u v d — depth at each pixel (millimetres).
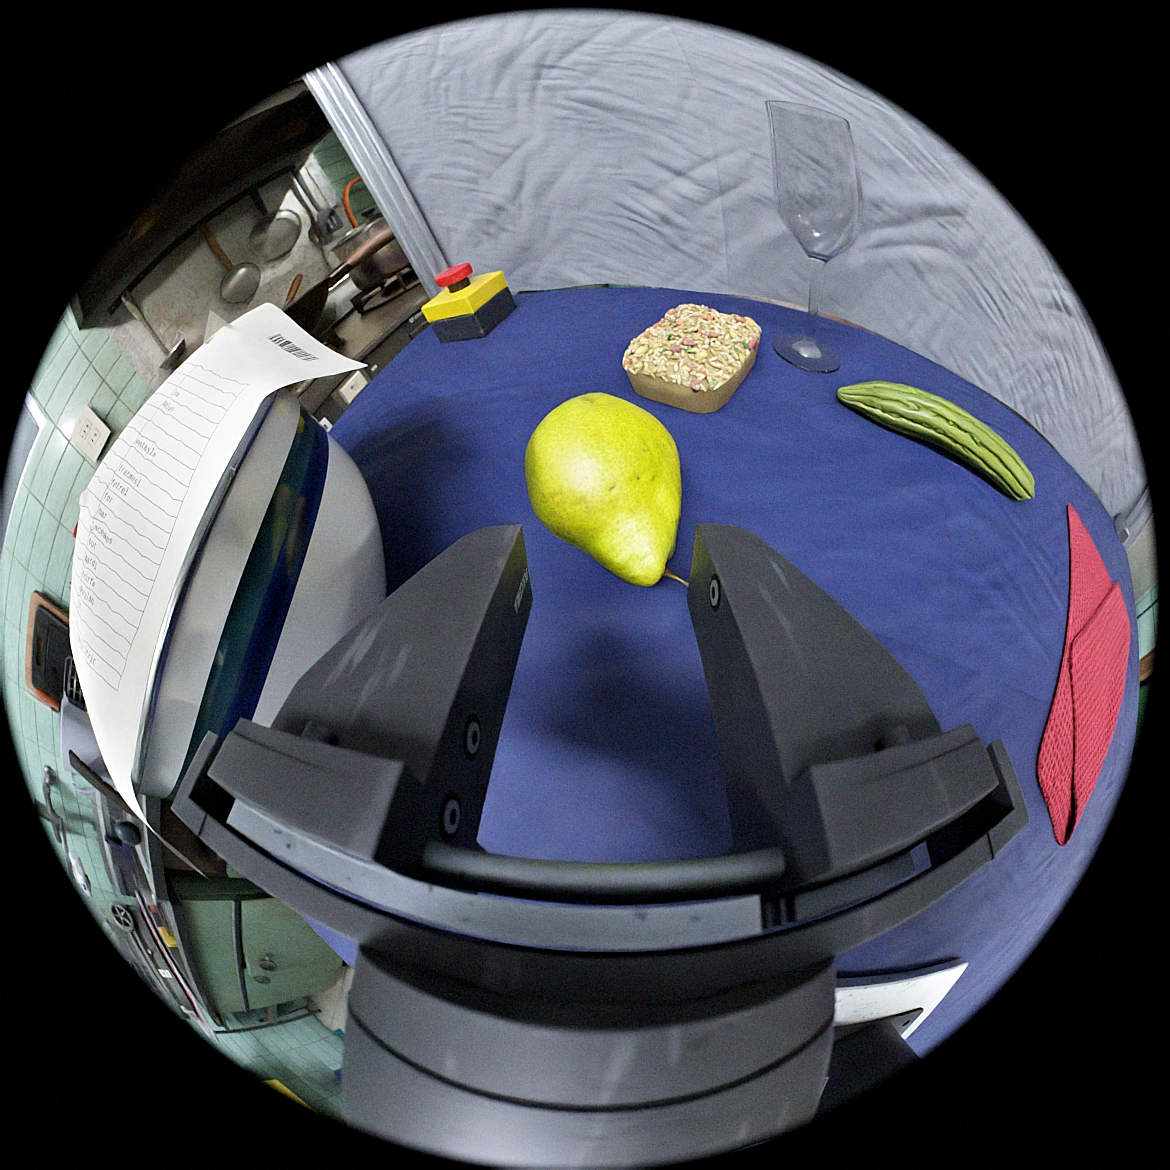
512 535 93
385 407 306
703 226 204
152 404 64
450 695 53
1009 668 95
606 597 173
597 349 258
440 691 54
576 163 175
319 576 114
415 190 214
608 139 137
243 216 217
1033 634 91
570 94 84
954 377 172
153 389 297
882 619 134
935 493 146
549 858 131
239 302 392
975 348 130
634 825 130
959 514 136
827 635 57
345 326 563
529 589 107
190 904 178
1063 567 85
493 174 194
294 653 103
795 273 213
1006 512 122
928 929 54
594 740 148
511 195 221
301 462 109
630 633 163
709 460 190
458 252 316
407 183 201
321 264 533
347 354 436
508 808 144
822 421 184
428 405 282
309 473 113
